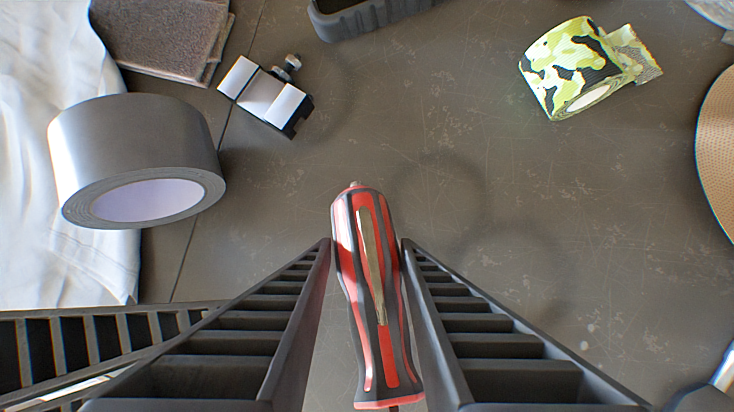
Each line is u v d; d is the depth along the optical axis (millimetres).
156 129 264
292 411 89
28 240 375
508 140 315
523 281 293
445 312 114
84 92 386
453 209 312
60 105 396
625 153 298
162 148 261
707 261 275
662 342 271
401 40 348
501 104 321
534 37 327
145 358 83
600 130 304
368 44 353
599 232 291
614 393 74
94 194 257
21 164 391
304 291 120
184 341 91
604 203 294
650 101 301
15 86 402
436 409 90
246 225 341
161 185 341
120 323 150
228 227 344
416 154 326
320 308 143
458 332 104
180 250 348
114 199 314
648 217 287
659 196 288
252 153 353
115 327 163
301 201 336
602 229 291
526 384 82
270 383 75
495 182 311
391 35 351
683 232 281
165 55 362
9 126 401
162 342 150
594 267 287
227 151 358
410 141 329
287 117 324
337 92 350
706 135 273
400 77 342
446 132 325
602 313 280
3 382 145
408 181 323
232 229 343
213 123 366
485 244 303
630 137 299
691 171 287
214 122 366
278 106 328
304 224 332
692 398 252
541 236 297
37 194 381
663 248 281
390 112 337
